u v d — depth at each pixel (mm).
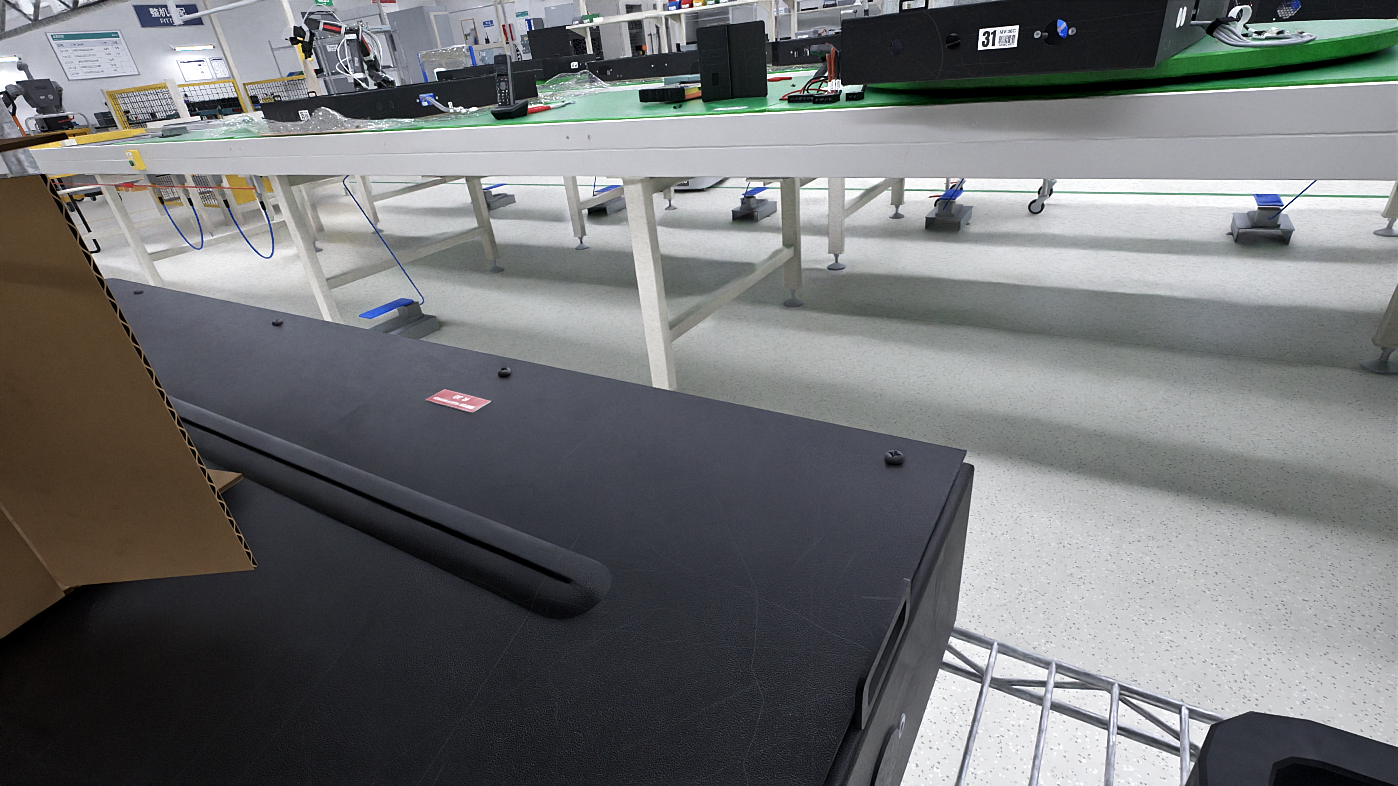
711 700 189
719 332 2395
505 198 4968
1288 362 1804
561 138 1619
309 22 4242
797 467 287
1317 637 1049
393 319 2664
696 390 2013
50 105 8349
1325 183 3289
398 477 312
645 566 241
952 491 269
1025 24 927
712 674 197
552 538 261
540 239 3925
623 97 2158
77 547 244
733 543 248
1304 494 1340
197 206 4805
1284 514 1296
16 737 203
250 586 254
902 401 1830
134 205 7188
